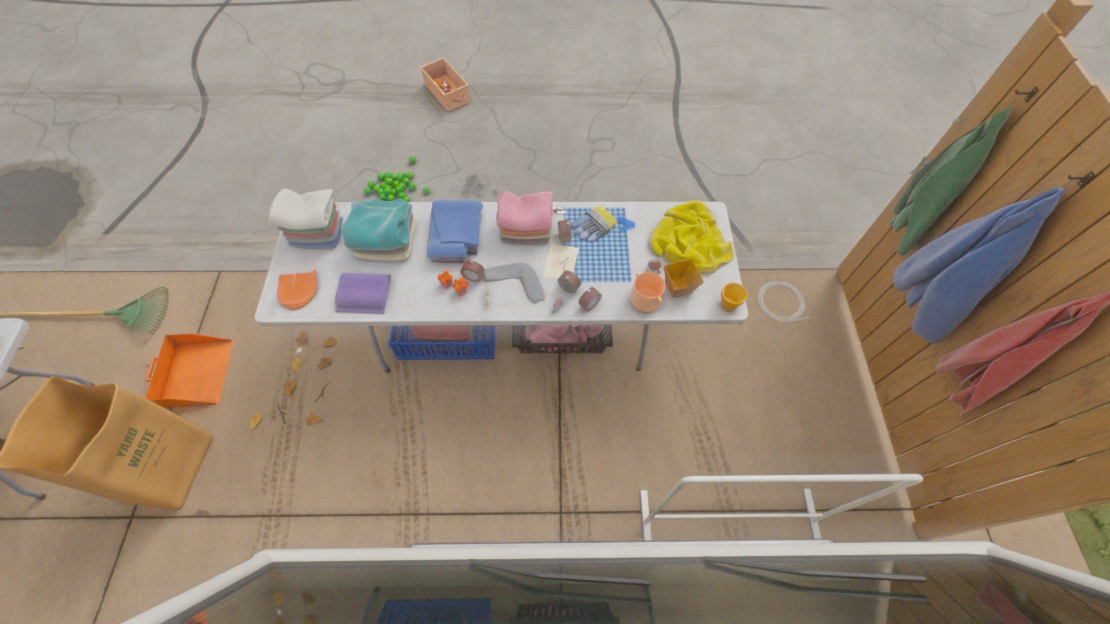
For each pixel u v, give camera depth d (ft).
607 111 14.714
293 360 11.010
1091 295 6.321
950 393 8.583
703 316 8.836
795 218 12.965
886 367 10.238
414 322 8.762
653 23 16.662
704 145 14.124
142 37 16.051
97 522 9.462
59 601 8.864
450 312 8.820
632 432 10.356
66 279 11.897
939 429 8.833
